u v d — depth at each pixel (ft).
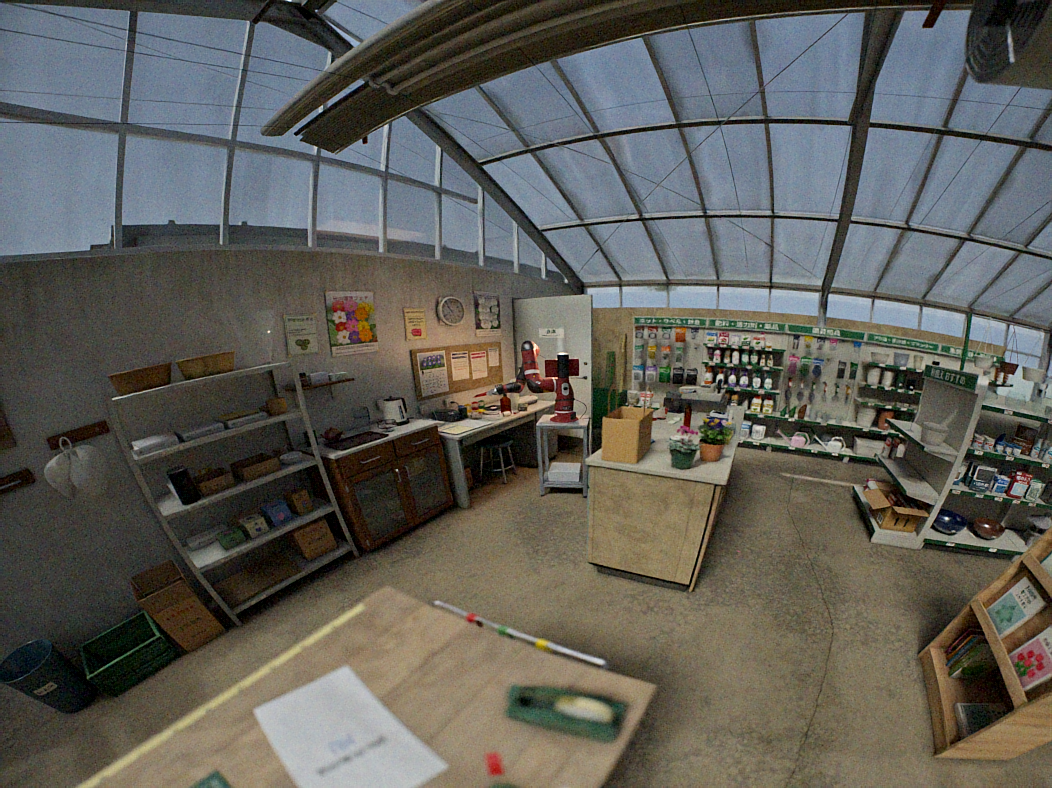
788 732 3.108
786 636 4.767
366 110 3.250
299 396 5.281
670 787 2.612
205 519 5.027
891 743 2.515
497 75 2.852
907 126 3.267
